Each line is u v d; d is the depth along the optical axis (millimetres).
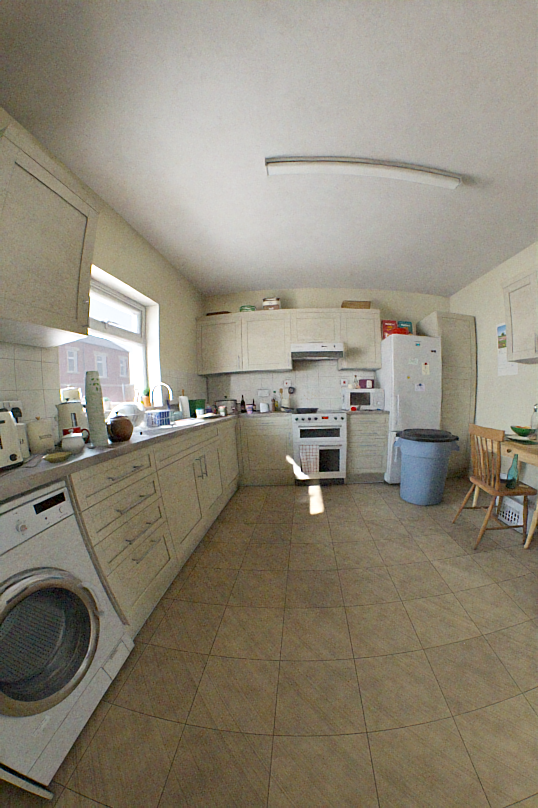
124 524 843
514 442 1463
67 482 607
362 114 596
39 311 598
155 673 663
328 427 2646
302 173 977
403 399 2502
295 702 606
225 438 2270
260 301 2912
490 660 644
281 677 709
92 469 699
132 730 427
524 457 1364
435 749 387
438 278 2345
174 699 573
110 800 211
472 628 821
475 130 554
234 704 588
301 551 1583
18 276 478
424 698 566
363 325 2701
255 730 500
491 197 983
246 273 2382
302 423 2640
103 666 565
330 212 1414
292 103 551
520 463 1854
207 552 1555
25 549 424
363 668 730
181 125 594
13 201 349
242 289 2799
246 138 739
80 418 920
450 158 772
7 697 220
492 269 1906
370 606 1064
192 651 797
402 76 378
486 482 1501
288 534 1807
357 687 652
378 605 1065
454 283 2402
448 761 343
